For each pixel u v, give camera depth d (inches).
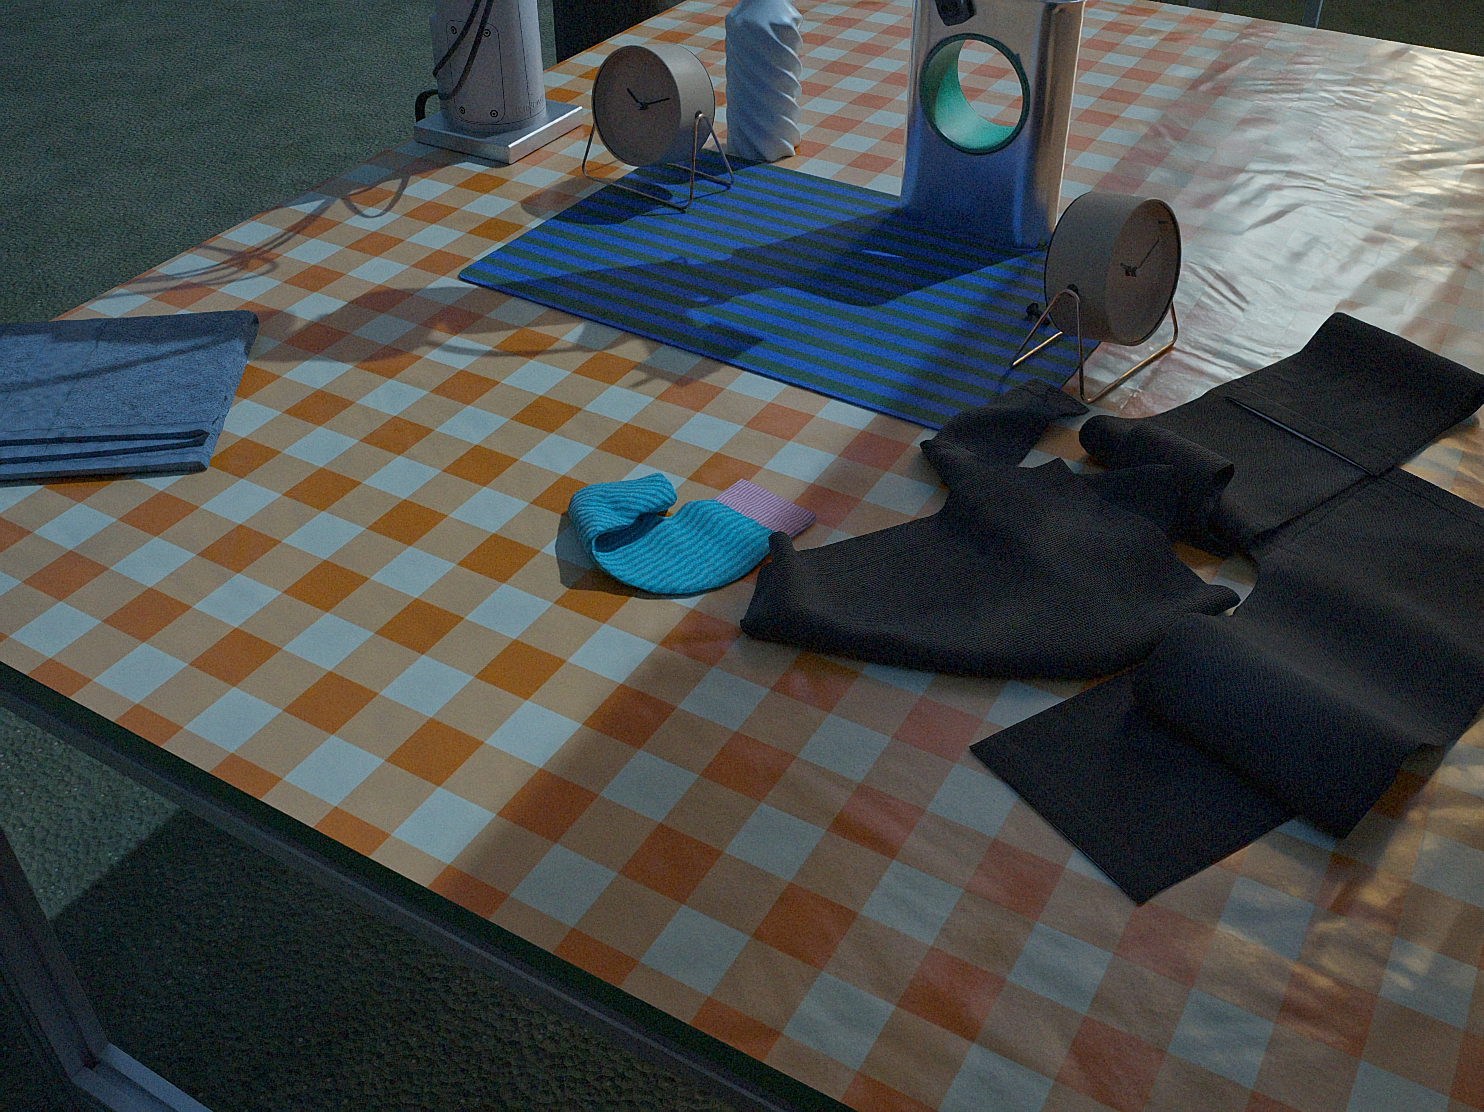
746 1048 22.88
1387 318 42.03
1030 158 43.52
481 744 28.32
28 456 35.73
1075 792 27.08
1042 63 41.71
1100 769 27.55
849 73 58.74
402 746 28.28
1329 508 34.28
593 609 31.60
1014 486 33.80
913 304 42.57
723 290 43.34
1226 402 37.96
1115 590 31.19
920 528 33.69
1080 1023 23.20
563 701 29.29
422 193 49.43
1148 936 24.55
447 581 32.41
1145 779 27.33
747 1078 23.23
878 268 44.45
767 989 23.77
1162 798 26.94
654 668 30.07
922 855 26.03
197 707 29.18
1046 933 24.63
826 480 35.49
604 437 37.09
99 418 36.82
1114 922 24.80
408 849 26.19
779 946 24.46
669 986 23.82
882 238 46.15
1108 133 53.49
